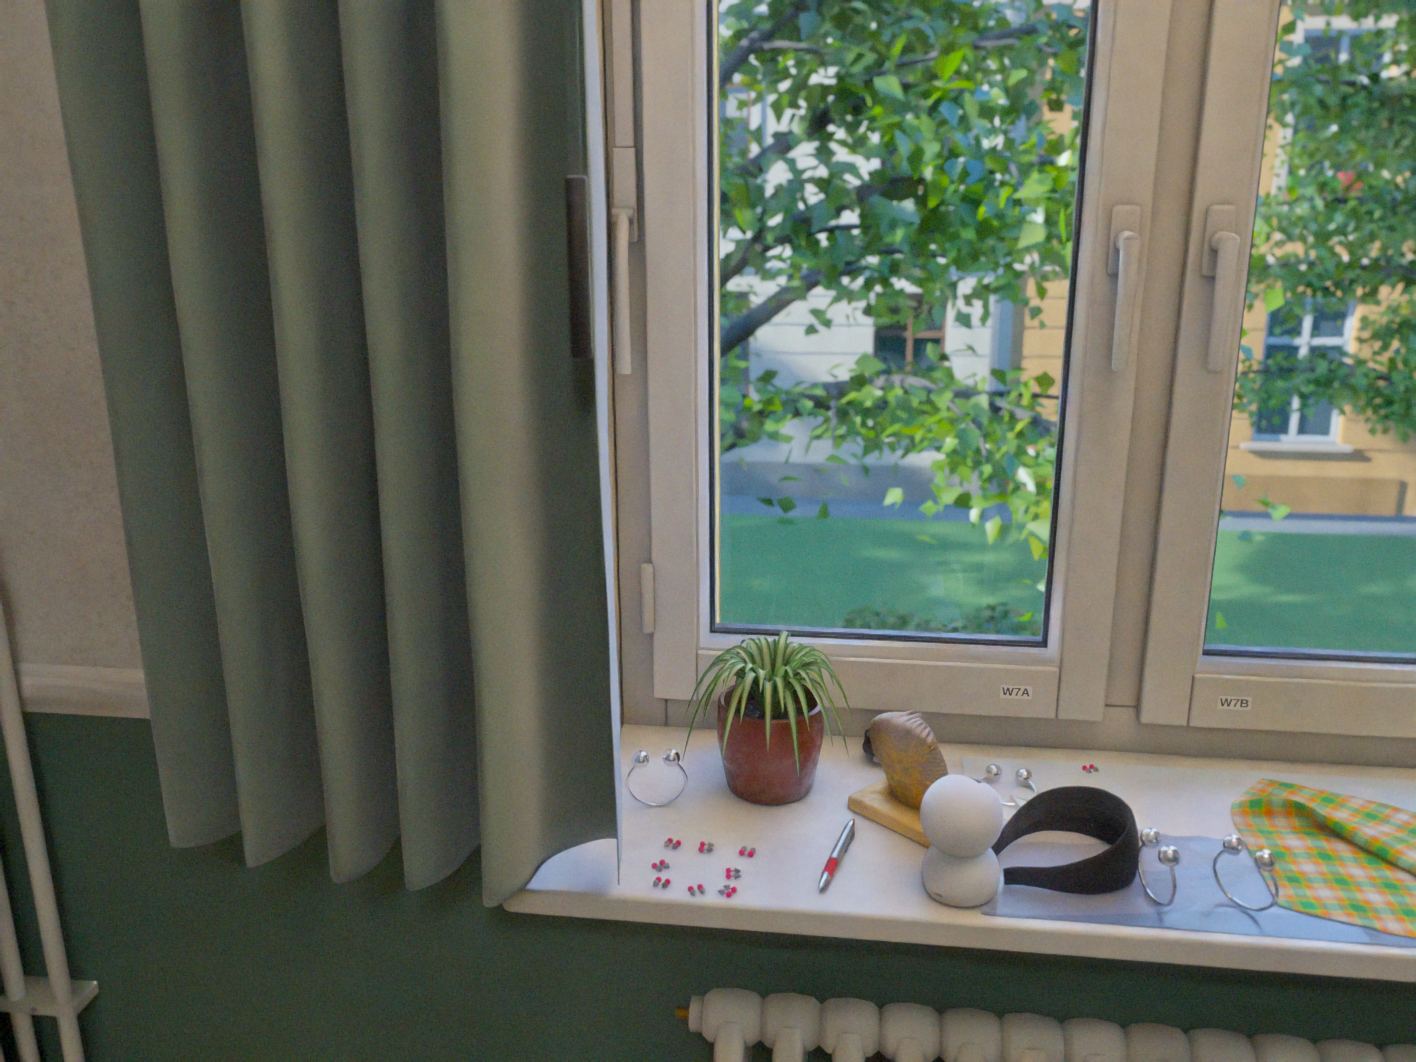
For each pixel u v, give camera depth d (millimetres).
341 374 1084
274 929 1465
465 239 978
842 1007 1280
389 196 998
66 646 1391
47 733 1429
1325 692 1429
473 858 1398
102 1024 1544
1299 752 1477
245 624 1147
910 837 1316
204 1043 1530
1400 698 1419
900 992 1371
